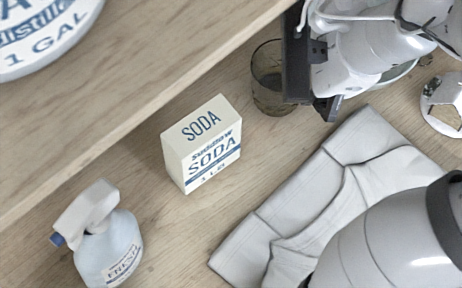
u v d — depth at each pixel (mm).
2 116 606
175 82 618
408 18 896
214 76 1292
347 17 926
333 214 1205
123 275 1140
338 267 715
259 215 1205
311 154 1247
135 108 610
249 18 639
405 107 1277
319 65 1115
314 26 1017
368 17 918
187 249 1191
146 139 1252
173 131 1115
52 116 607
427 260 669
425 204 680
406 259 675
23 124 604
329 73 1091
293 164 1241
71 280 1173
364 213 723
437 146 1254
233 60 1302
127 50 627
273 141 1253
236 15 639
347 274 707
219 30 634
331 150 1239
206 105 1130
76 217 941
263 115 1269
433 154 1249
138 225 1203
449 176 690
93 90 615
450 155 1249
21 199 584
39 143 599
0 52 572
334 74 1081
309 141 1254
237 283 1163
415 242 672
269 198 1214
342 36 1037
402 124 1266
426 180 1197
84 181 1227
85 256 1043
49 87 615
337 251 721
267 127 1262
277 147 1250
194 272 1179
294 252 1178
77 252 1051
